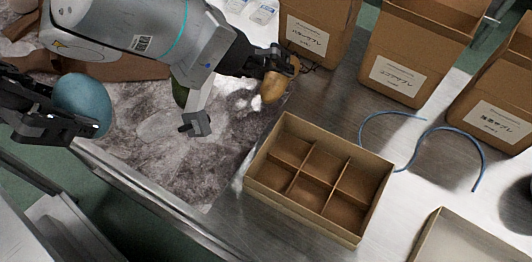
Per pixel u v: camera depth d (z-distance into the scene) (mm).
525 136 571
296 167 584
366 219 546
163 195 602
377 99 678
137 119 664
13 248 646
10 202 711
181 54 471
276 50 554
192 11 454
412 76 603
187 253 1385
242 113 667
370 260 552
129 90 692
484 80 537
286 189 597
